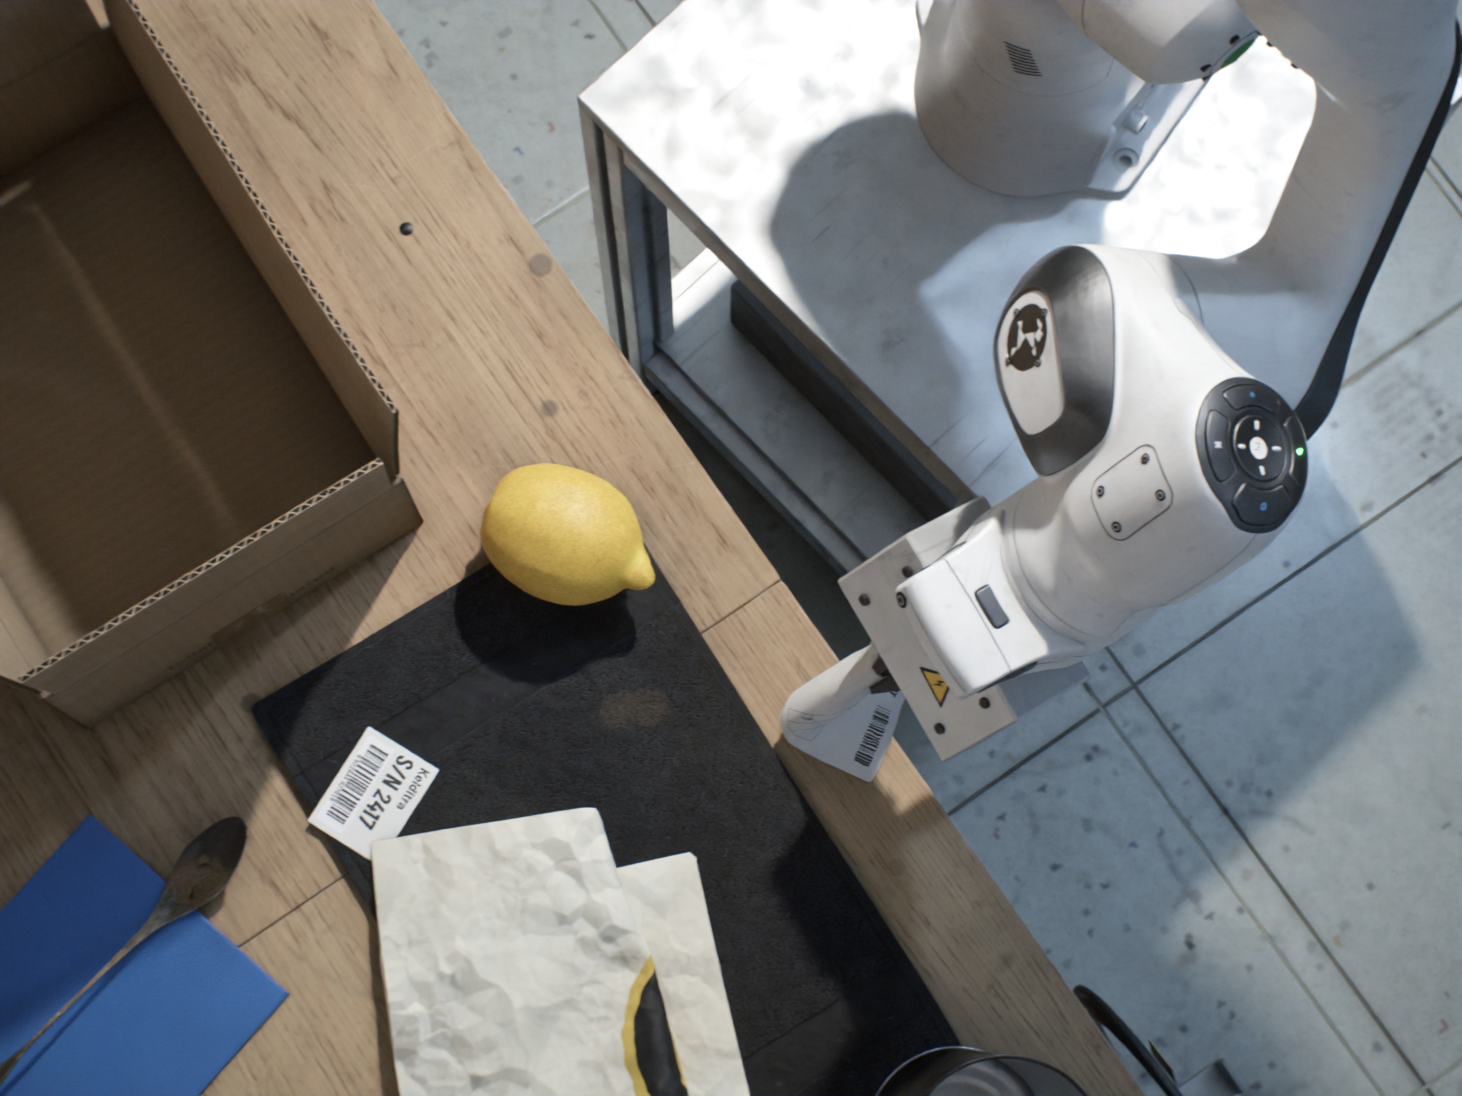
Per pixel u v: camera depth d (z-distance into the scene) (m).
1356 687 2.548
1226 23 1.538
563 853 1.634
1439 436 2.593
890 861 1.662
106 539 1.697
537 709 1.676
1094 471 1.381
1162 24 1.537
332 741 1.673
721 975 1.645
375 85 1.757
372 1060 1.641
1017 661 1.422
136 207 1.738
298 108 1.755
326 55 1.761
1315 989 2.496
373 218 1.740
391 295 1.731
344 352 1.509
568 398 1.717
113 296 1.727
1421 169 1.397
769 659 1.686
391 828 1.662
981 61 1.764
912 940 1.653
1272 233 1.457
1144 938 2.506
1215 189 1.903
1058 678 1.505
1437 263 2.625
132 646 1.571
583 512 1.627
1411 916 2.508
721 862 1.658
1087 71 1.737
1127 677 2.551
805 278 1.893
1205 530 1.344
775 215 1.901
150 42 1.535
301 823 1.668
